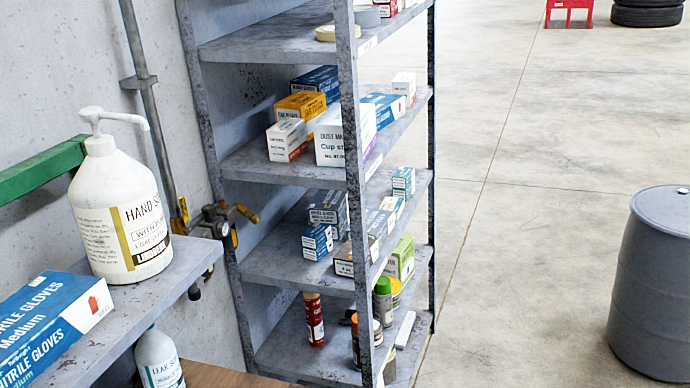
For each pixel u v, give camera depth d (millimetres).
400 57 7840
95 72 1212
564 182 4143
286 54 1392
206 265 1139
